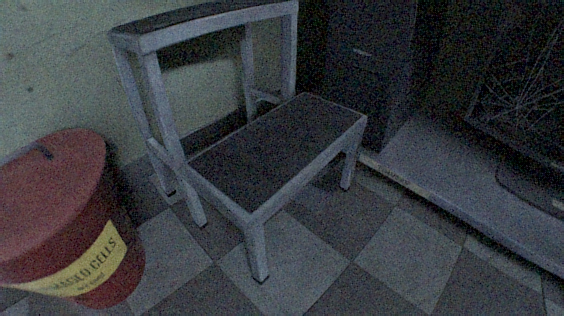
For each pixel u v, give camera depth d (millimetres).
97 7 404
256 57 789
